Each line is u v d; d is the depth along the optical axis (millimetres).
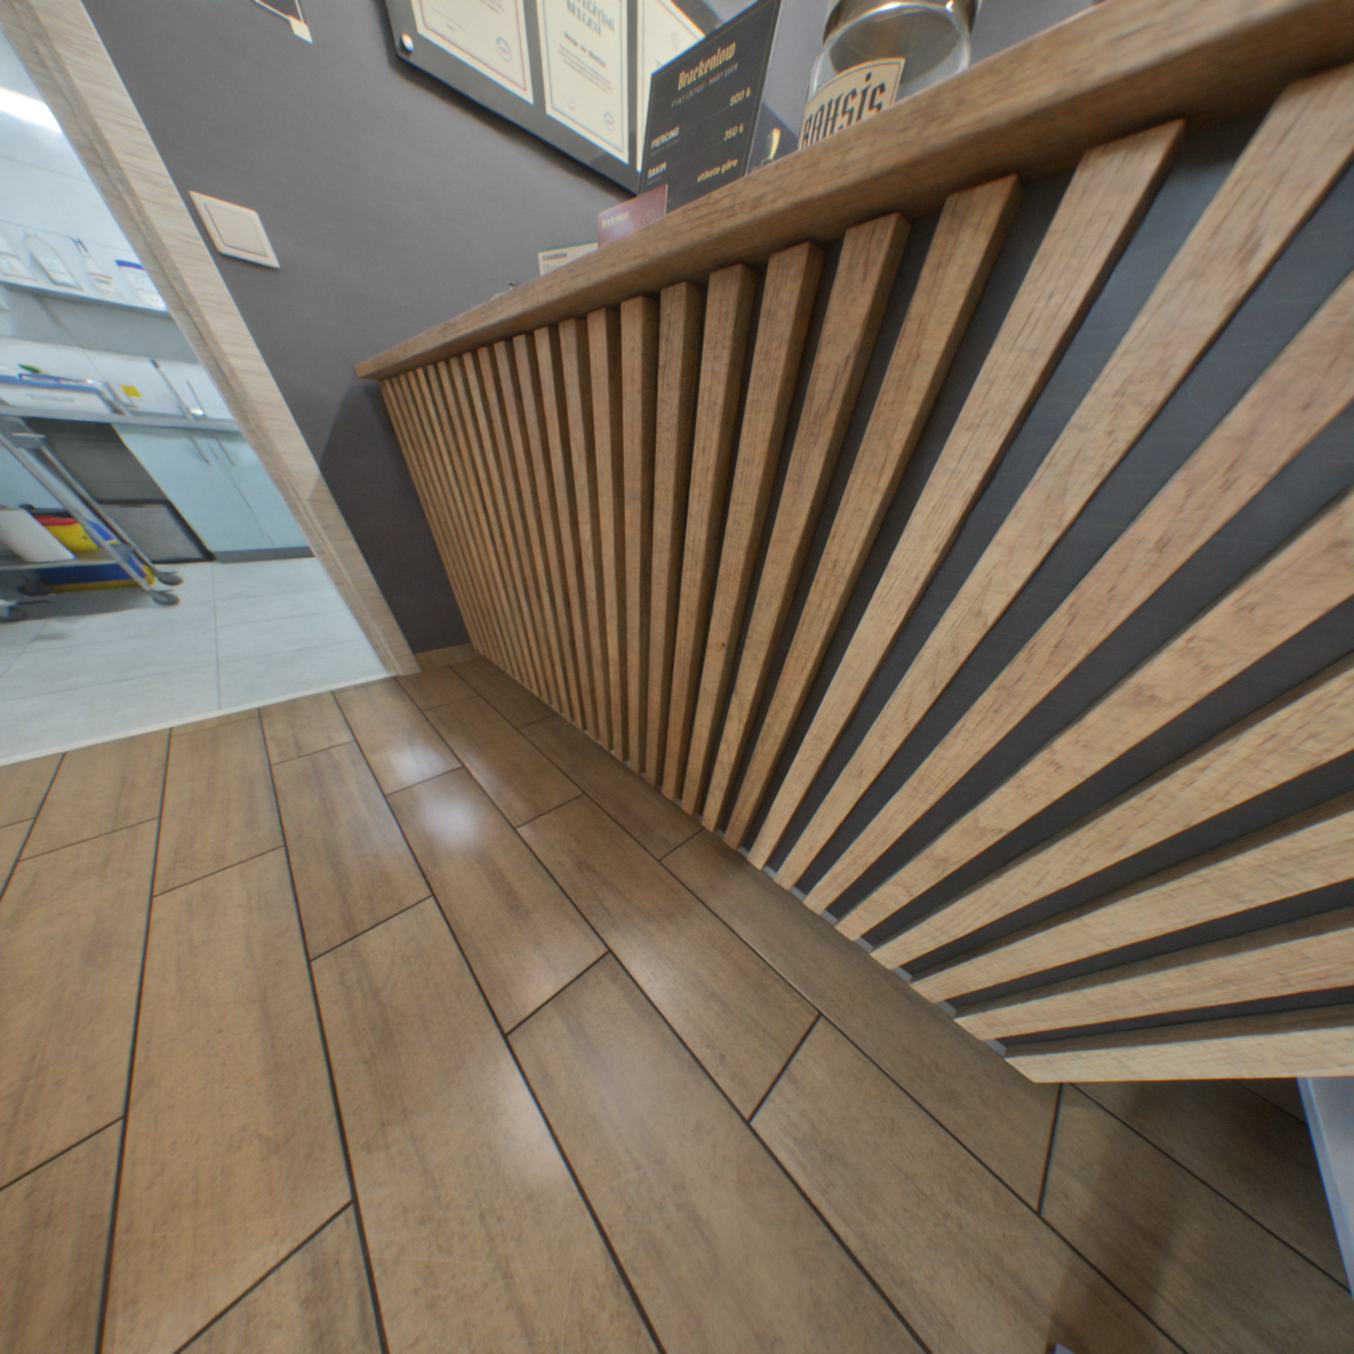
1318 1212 417
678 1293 355
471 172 810
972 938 443
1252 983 265
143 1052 475
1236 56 135
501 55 743
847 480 316
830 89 245
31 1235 363
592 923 637
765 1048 510
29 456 1765
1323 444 174
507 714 1143
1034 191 196
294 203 703
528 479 618
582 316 414
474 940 605
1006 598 263
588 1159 421
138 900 629
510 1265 363
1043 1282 371
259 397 791
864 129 192
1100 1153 445
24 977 533
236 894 646
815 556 364
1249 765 220
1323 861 218
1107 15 141
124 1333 326
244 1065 470
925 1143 445
